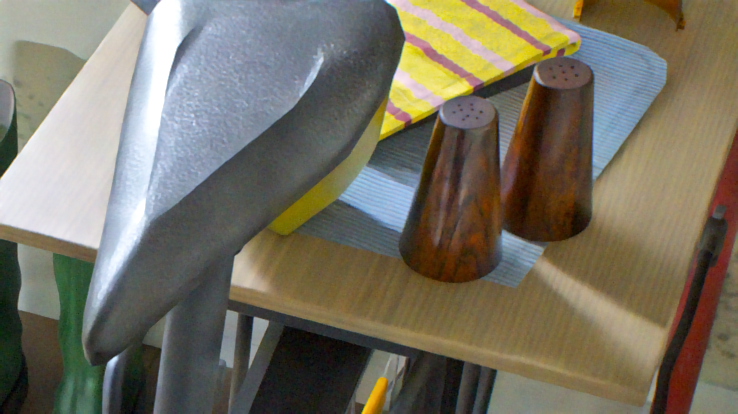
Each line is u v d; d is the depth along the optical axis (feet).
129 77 4.135
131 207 2.722
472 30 4.120
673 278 3.668
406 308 3.619
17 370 6.868
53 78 6.596
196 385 3.058
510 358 3.527
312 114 2.870
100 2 6.313
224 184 2.757
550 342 3.550
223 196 2.746
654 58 4.128
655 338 3.554
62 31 6.451
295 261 3.715
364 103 2.924
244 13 3.015
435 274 3.660
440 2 4.194
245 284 3.671
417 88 3.991
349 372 3.869
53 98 6.654
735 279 6.060
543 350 3.536
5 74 6.667
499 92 4.055
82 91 4.102
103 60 4.179
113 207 2.741
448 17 4.154
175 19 3.006
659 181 3.869
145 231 2.679
